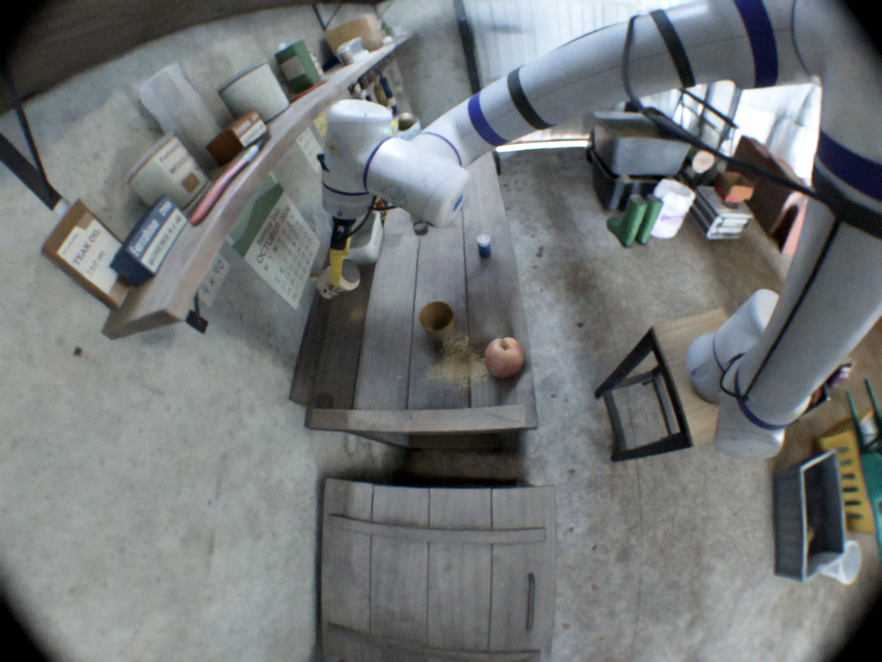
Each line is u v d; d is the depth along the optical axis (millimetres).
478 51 1617
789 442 720
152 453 254
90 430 164
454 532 499
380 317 731
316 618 448
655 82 183
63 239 117
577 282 1554
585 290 1517
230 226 219
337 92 411
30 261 94
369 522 541
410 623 410
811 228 105
